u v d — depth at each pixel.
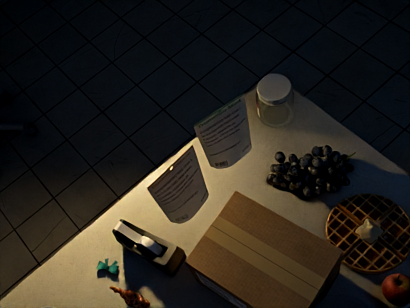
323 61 2.338
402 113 2.142
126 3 2.740
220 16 2.578
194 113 2.324
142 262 1.172
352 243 1.097
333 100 2.230
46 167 2.324
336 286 1.072
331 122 1.260
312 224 1.145
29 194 2.271
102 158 2.295
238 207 1.043
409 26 2.348
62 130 2.409
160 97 2.401
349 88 2.245
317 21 2.455
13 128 2.338
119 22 2.681
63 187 2.258
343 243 1.101
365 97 2.210
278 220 1.015
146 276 1.154
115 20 2.693
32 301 1.173
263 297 0.948
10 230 2.201
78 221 2.164
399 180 1.159
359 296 1.055
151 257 1.122
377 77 2.247
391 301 1.001
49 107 2.489
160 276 1.149
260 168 1.234
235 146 1.198
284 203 1.180
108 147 2.317
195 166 1.116
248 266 0.981
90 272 1.182
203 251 1.011
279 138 1.264
